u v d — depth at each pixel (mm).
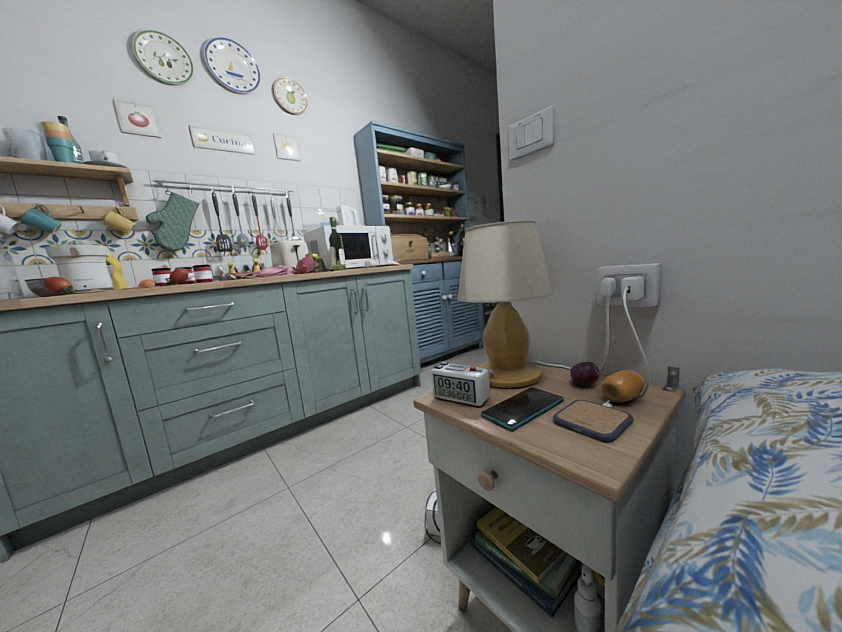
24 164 1242
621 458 411
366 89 2367
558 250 736
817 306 457
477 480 567
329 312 1678
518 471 488
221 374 1365
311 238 1964
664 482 561
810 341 468
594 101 625
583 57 626
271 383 1503
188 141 1698
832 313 448
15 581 944
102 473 1145
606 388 555
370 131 2150
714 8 481
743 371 408
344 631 731
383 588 821
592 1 598
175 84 1648
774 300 489
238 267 1856
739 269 512
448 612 750
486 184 3356
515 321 676
